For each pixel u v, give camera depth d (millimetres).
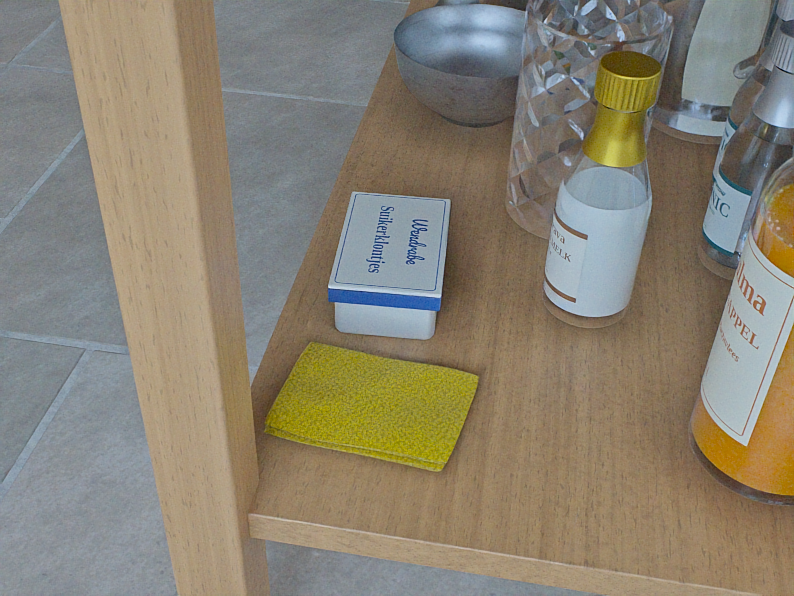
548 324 615
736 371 474
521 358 590
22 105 1201
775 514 504
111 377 838
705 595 473
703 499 510
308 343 595
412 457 517
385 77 871
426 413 539
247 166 1107
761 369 459
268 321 901
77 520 722
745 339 462
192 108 339
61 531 714
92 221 1016
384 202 644
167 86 327
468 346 597
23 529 714
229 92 1242
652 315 625
